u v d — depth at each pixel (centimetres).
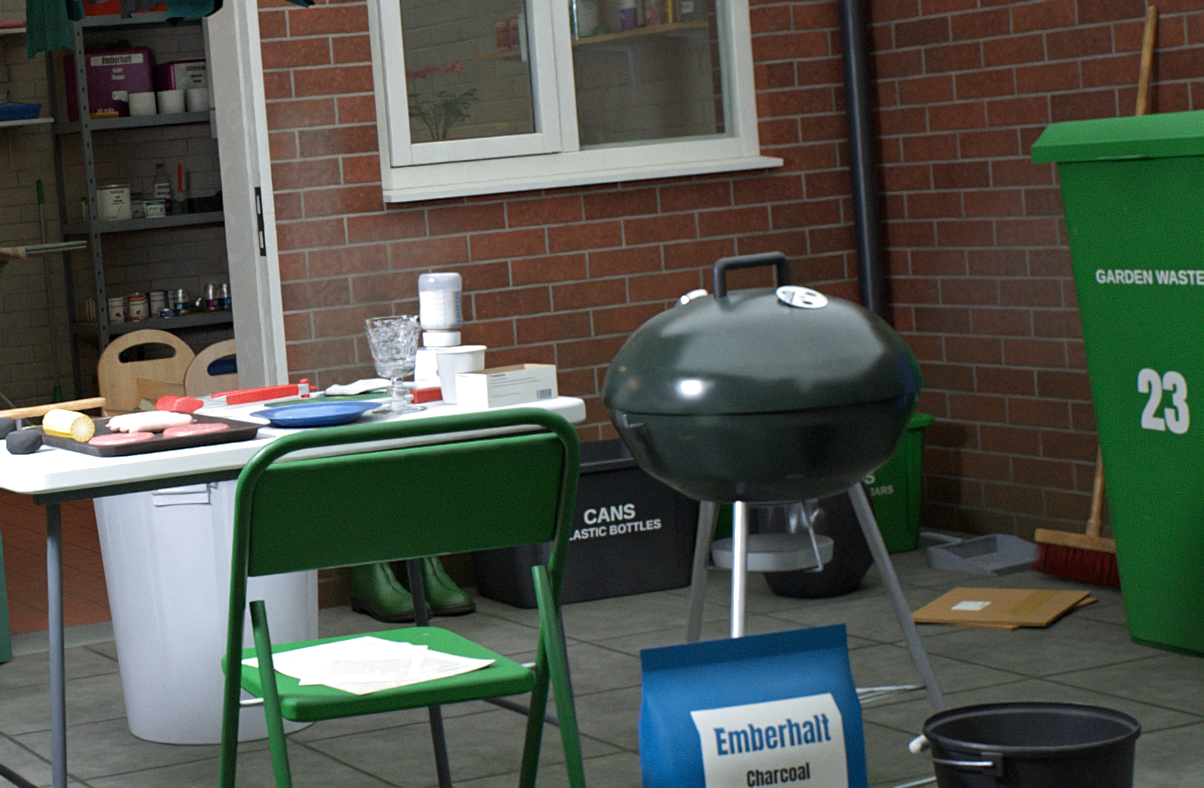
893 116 648.8
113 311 1019.8
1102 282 484.2
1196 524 469.8
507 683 304.4
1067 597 536.2
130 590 479.4
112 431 376.3
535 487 301.4
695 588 395.6
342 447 351.2
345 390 401.1
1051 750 322.1
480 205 623.2
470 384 367.8
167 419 367.5
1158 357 472.7
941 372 640.7
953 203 629.7
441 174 625.6
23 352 1044.9
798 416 356.0
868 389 357.2
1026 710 348.3
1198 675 461.5
